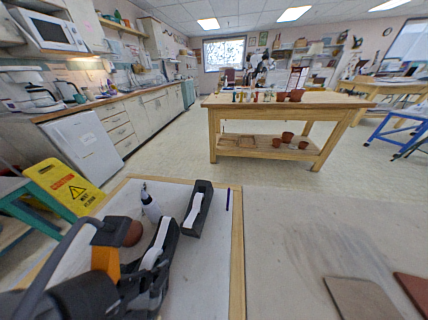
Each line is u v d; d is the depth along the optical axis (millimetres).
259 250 289
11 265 970
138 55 2542
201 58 5900
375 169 1637
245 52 5471
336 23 4554
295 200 391
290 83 1359
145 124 2355
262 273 257
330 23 4579
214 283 248
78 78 1773
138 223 311
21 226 993
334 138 1364
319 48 3216
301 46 4846
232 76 4431
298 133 2586
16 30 1050
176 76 4061
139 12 2747
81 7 1490
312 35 4831
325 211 358
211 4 2777
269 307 220
